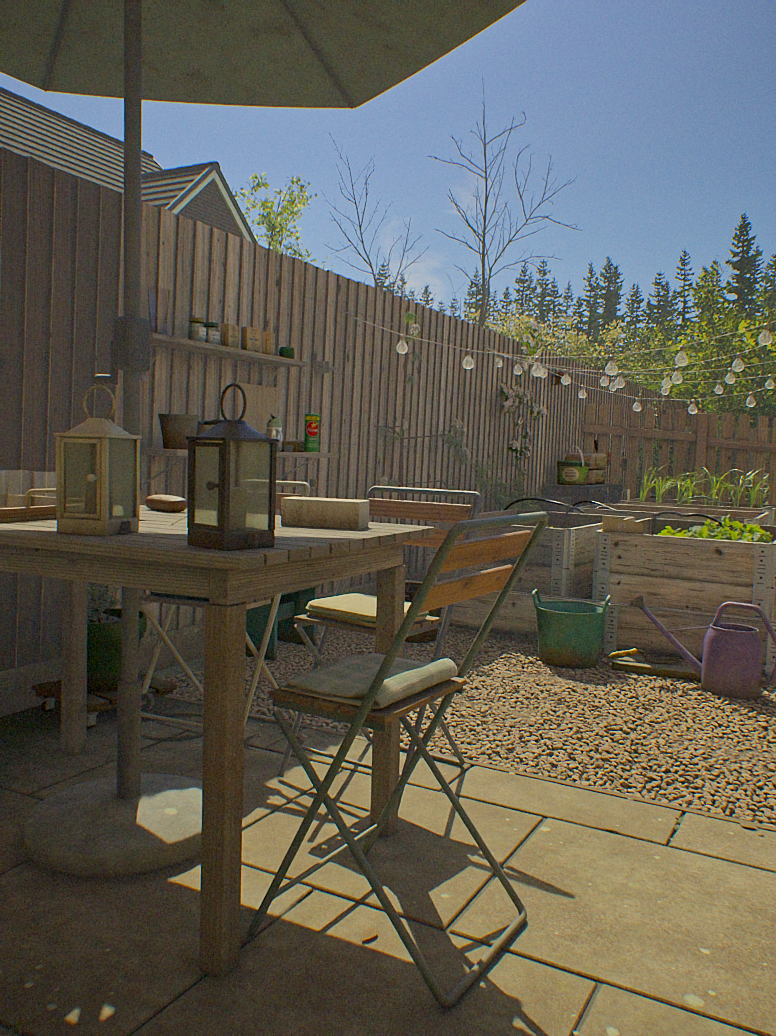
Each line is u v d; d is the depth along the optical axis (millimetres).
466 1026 1367
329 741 2665
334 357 4456
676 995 1463
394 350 5021
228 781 1447
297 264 4112
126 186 1883
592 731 2875
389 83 2529
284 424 4119
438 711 1783
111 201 3097
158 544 1494
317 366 4288
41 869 1823
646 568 3983
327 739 2682
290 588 1591
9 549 1675
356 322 4627
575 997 1450
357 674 1644
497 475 6580
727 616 3727
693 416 8035
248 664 3581
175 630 3524
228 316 3693
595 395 8882
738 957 1581
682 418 8083
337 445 4548
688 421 13716
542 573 4223
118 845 1814
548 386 7519
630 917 1704
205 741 1455
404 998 1431
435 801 2237
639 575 4001
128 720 1965
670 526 5064
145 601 2547
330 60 2539
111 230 3106
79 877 1794
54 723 2758
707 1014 1419
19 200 2770
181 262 3421
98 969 1486
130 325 1884
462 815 1741
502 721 2914
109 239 3098
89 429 1603
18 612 2848
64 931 1597
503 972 1512
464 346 5899
